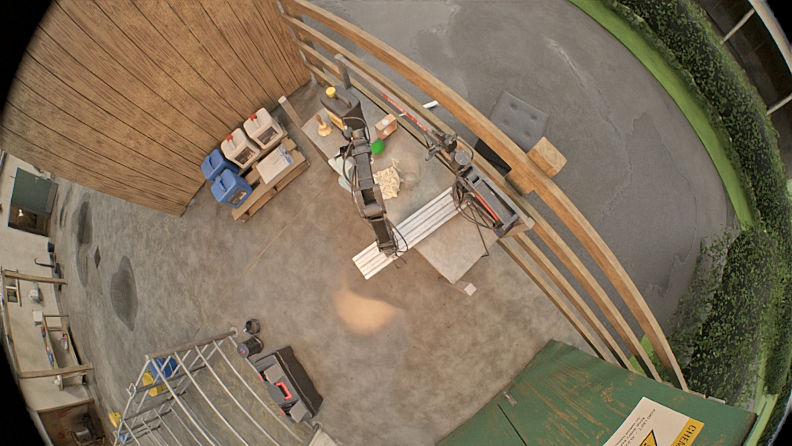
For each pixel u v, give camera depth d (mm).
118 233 2070
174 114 1329
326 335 1930
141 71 842
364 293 1983
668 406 532
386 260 1237
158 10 632
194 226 2073
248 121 1787
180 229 2070
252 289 1984
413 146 1360
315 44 2382
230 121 1878
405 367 1890
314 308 1964
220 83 1503
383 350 1913
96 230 2082
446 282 1499
